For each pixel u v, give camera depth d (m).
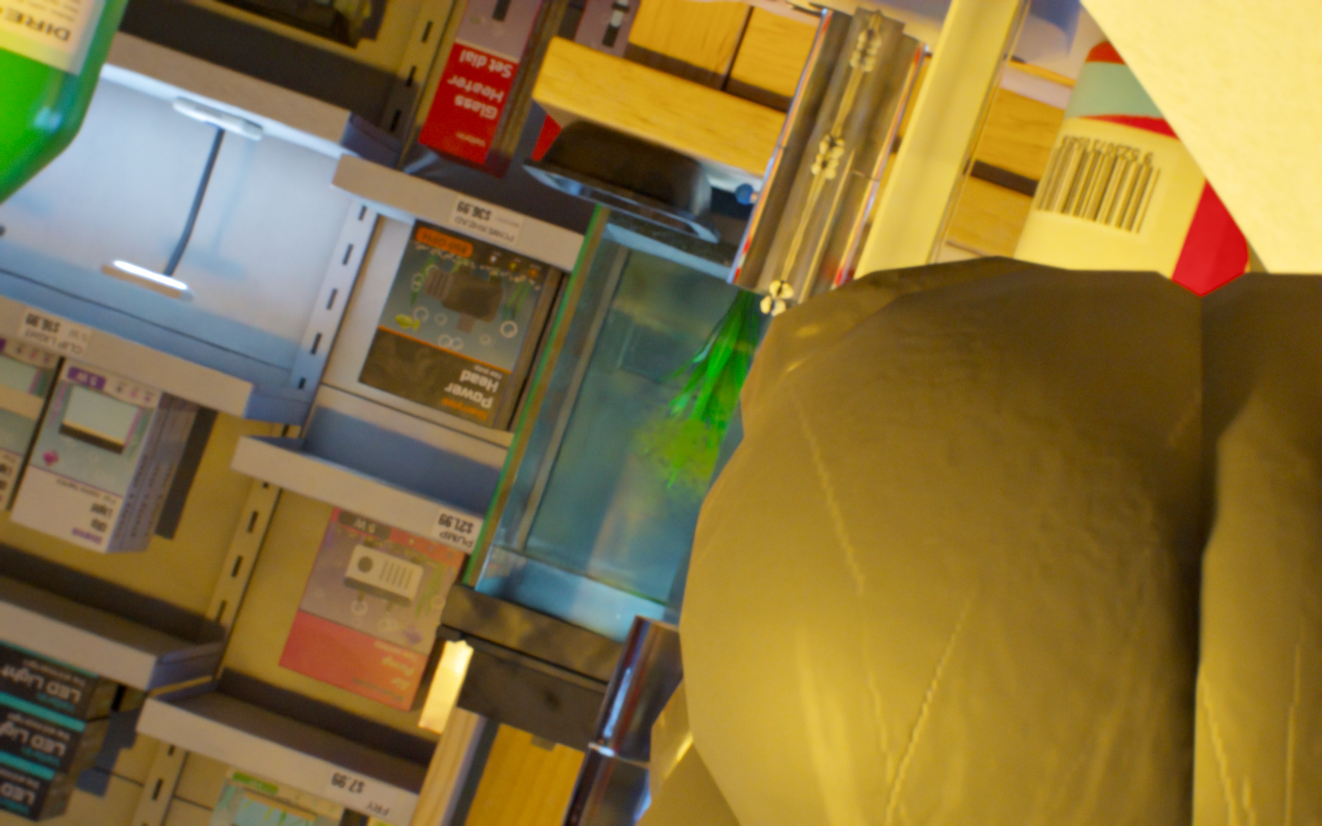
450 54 3.424
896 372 0.068
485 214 3.393
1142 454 0.065
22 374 3.521
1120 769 0.064
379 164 3.637
